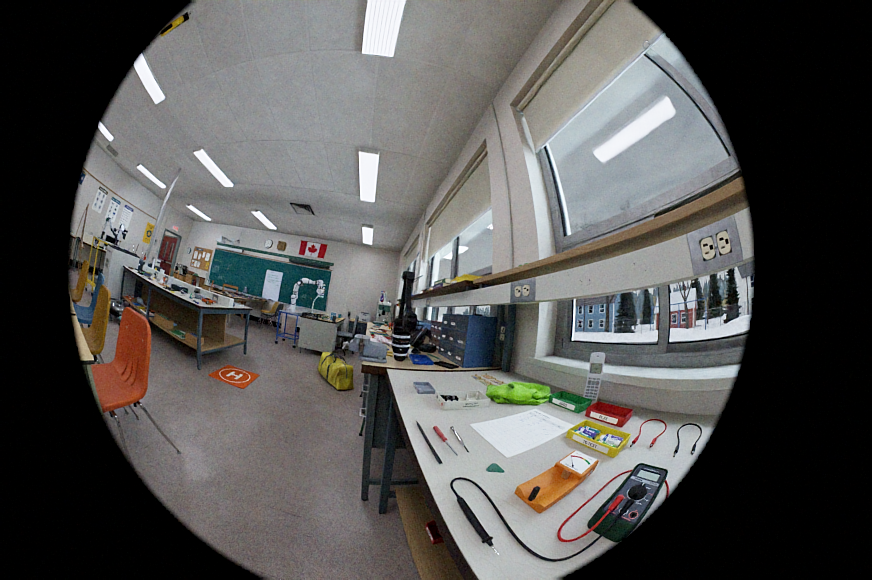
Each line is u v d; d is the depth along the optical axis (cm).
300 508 39.7
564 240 77.9
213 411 80.4
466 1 47.8
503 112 115.0
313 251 577.7
